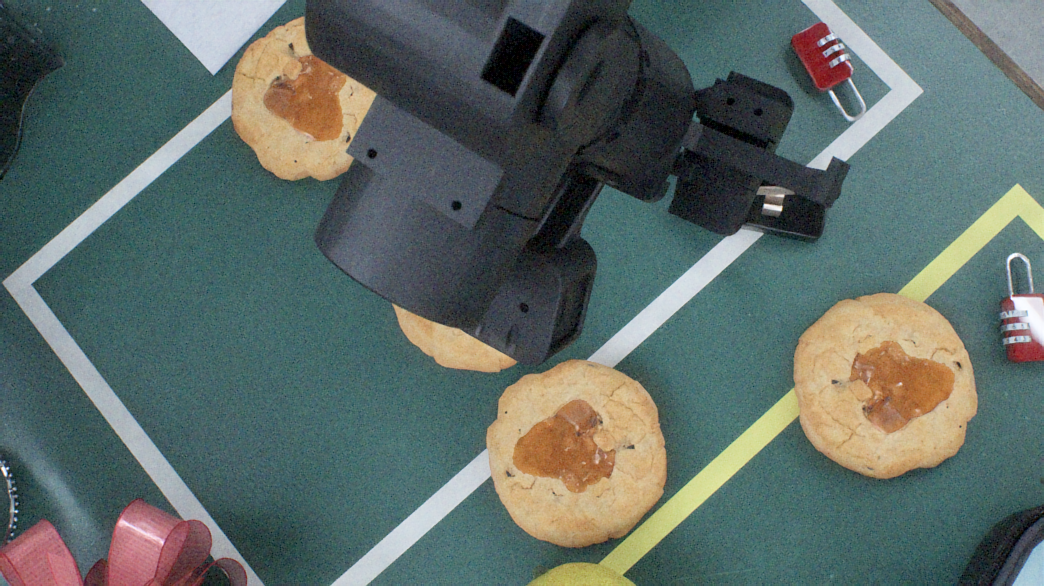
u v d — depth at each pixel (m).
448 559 0.580
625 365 0.593
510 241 0.352
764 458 0.580
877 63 0.616
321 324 0.608
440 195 0.328
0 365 0.614
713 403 0.587
